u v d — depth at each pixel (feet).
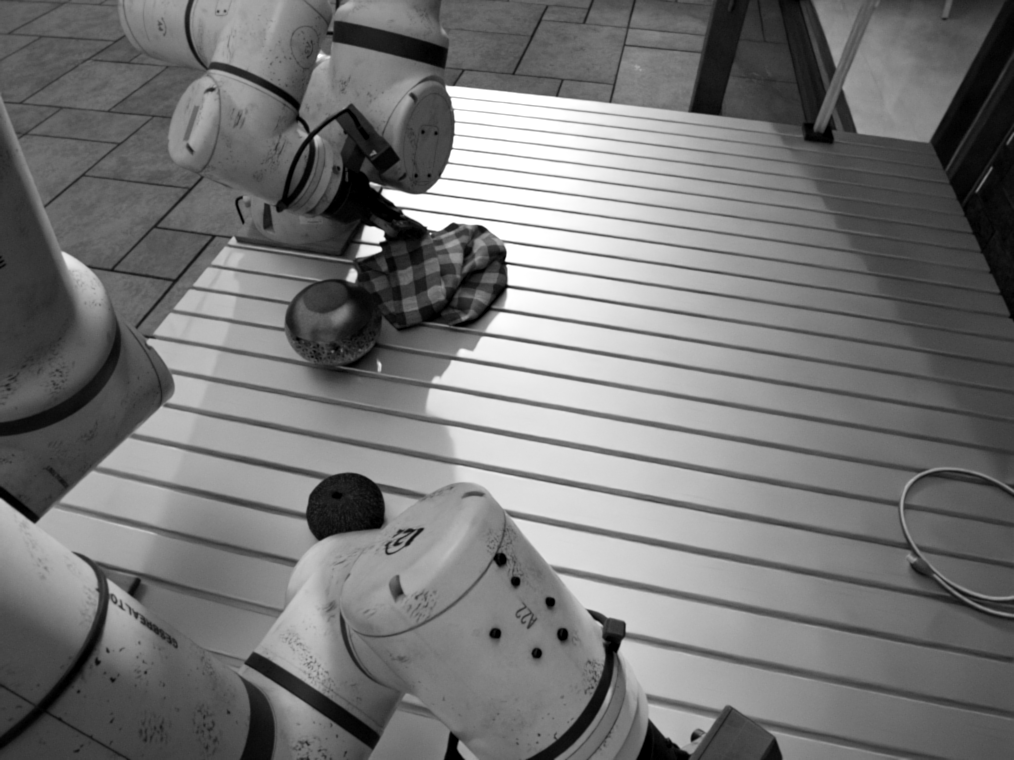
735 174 3.885
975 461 2.490
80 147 9.284
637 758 1.094
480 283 3.102
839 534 2.308
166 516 2.312
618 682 1.070
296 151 2.206
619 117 4.360
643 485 2.415
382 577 0.961
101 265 7.431
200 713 0.867
